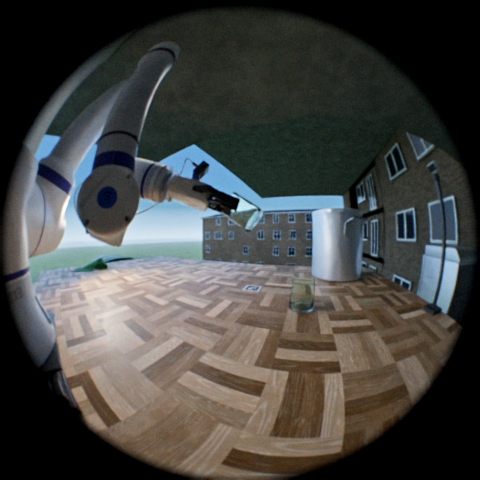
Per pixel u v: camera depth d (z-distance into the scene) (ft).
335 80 1.672
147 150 5.719
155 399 0.288
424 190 5.734
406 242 10.592
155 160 6.938
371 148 13.606
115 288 1.430
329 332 0.769
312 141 16.963
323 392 0.325
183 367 0.533
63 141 0.291
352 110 2.642
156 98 2.644
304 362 0.554
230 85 2.675
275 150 21.107
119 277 1.912
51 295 0.604
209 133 5.284
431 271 1.422
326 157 20.688
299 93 2.733
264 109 3.797
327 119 11.437
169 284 1.876
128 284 1.663
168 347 0.670
